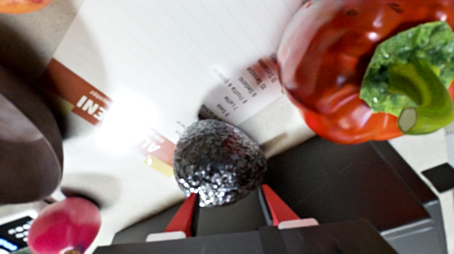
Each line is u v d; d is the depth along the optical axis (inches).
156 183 10.19
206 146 5.63
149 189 10.52
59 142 6.29
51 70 6.43
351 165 6.44
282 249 2.38
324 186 6.59
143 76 6.56
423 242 5.28
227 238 2.66
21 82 5.70
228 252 2.46
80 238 9.39
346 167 6.50
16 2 3.55
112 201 11.27
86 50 6.03
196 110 7.39
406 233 5.00
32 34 5.76
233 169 5.55
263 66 6.35
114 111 7.43
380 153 6.13
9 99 4.81
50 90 6.88
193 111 7.42
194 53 6.10
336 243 2.42
